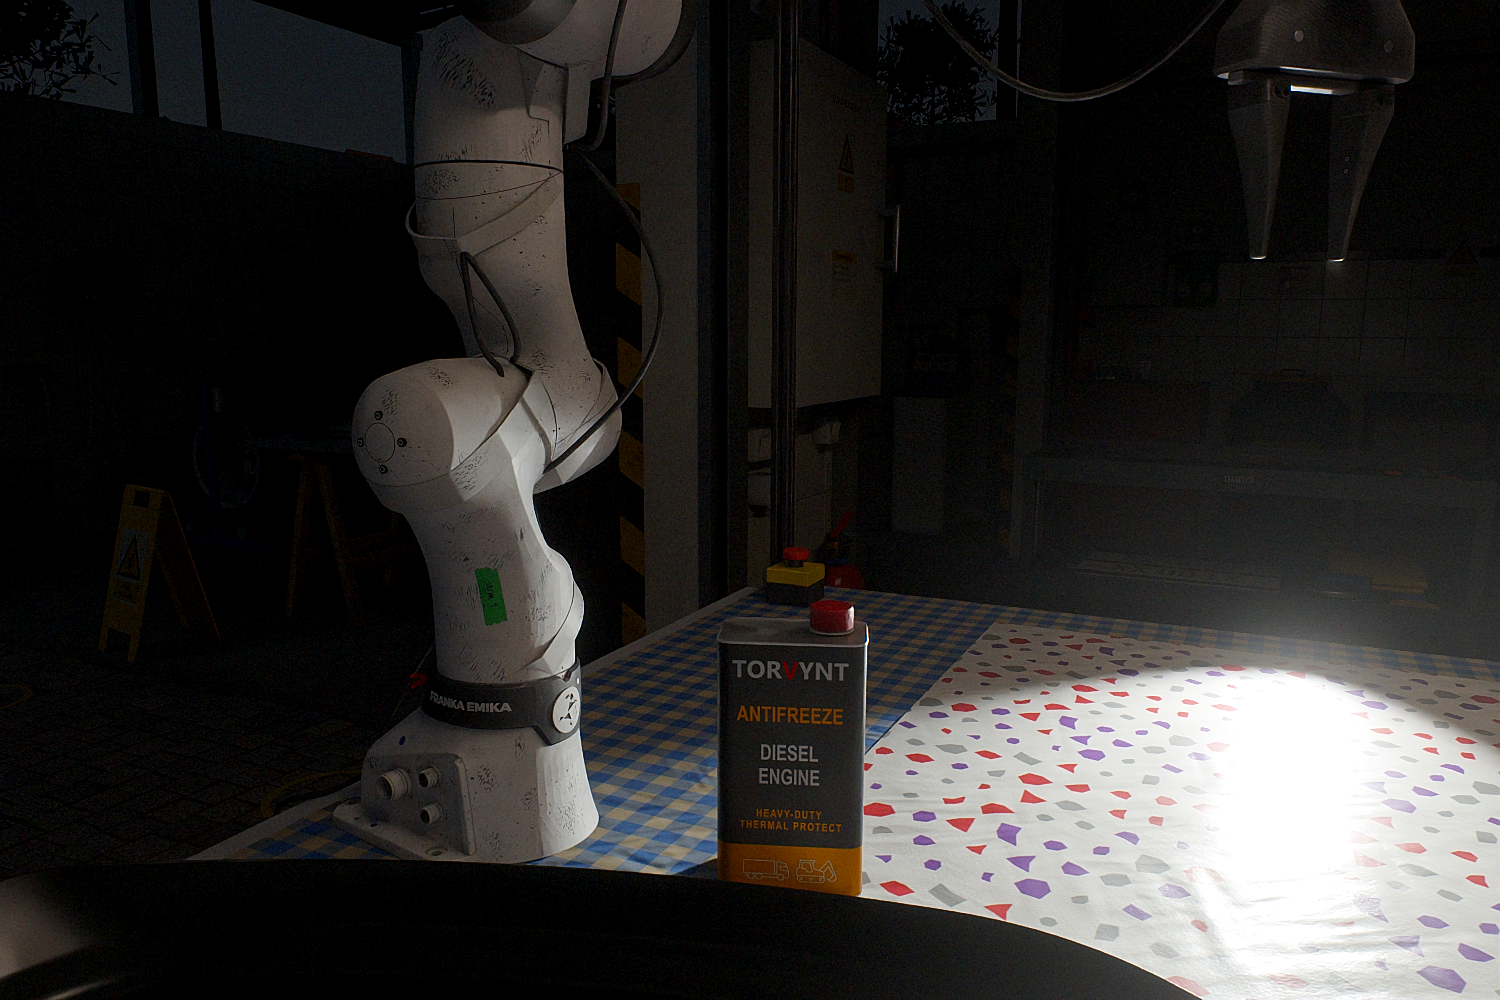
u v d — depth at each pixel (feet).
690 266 7.538
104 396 20.689
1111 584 8.436
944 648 4.663
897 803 3.138
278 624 14.537
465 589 2.705
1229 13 19.018
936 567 18.114
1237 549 9.543
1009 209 21.164
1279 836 2.943
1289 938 2.452
